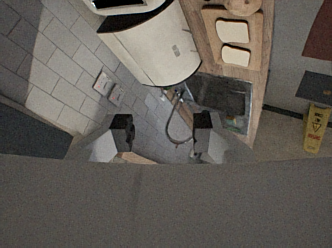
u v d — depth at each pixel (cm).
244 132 152.9
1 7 39.4
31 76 52.0
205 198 5.5
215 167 6.5
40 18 48.2
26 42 47.1
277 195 5.2
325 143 215.1
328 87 166.1
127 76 93.4
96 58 73.7
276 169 6.1
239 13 42.4
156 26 56.7
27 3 43.7
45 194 5.7
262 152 247.8
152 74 79.3
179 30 63.0
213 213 5.1
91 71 73.5
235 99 129.8
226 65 80.9
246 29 52.4
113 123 10.4
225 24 54.5
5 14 40.4
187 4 56.6
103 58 76.9
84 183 6.1
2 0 39.3
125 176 6.3
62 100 65.3
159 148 144.4
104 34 60.6
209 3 52.6
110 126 10.2
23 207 5.2
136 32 57.1
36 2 45.6
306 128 222.1
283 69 181.2
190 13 60.2
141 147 122.1
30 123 28.8
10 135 25.9
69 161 7.1
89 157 8.2
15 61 46.0
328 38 119.8
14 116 25.9
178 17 59.1
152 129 128.2
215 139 9.4
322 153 212.5
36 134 30.4
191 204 5.4
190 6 57.0
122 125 10.2
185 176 6.2
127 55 69.9
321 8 103.9
